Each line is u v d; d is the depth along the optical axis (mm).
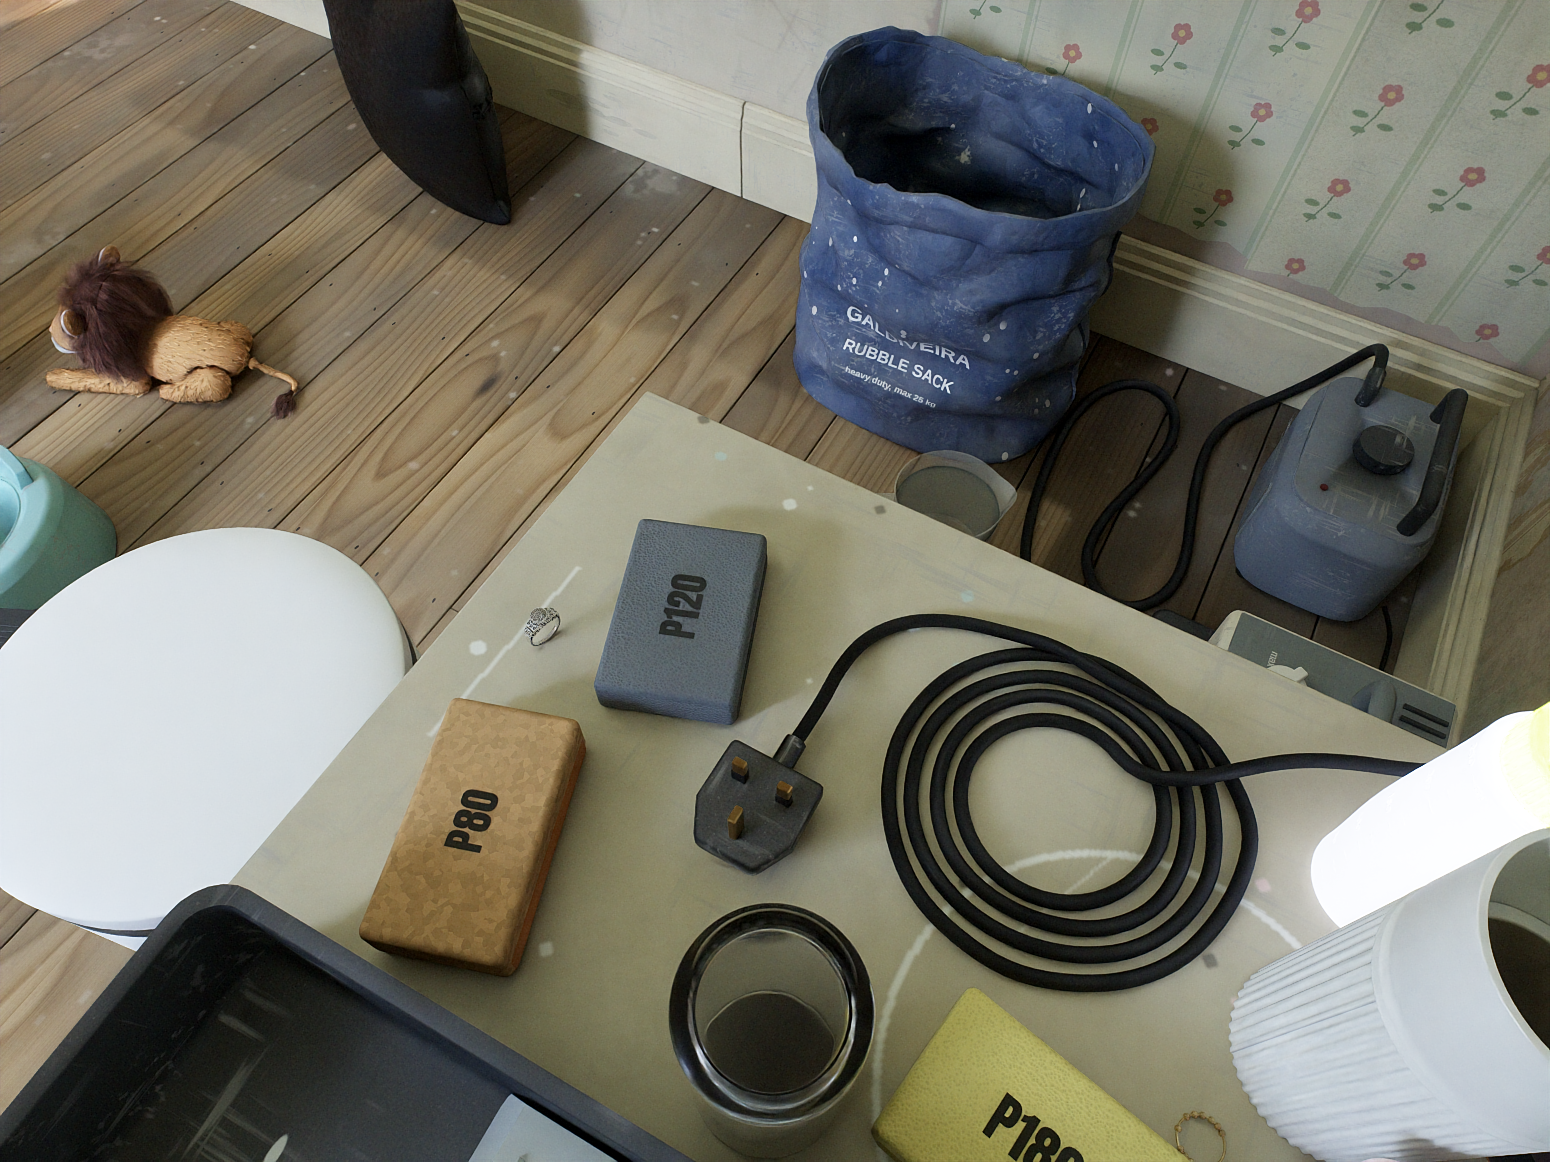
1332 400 1430
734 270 1835
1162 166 1509
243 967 434
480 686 516
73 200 1909
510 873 437
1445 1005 296
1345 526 1324
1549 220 1310
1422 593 1453
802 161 1804
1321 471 1363
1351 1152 384
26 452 1595
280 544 796
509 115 2066
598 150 2010
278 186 1939
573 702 512
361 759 495
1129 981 439
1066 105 1427
